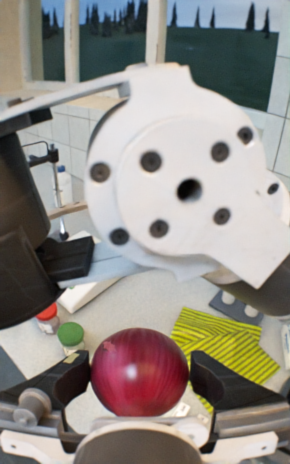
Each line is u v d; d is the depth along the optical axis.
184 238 0.080
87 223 0.986
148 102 0.068
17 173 0.097
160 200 0.074
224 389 0.140
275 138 0.654
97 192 0.075
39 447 0.097
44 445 0.099
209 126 0.068
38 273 0.100
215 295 0.712
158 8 0.915
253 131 0.076
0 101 1.538
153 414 0.169
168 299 0.712
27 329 0.605
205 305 0.698
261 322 0.650
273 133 0.652
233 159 0.073
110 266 0.112
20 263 0.094
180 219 0.077
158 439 0.085
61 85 1.489
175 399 0.176
